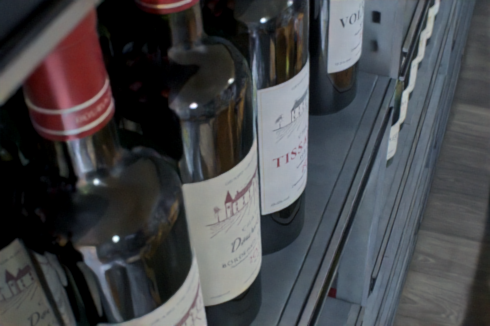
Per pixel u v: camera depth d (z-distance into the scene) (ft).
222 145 1.124
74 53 0.746
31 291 1.160
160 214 0.895
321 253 1.687
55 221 0.859
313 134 2.002
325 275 1.642
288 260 1.677
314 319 1.681
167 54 1.053
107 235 0.858
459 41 8.234
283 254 1.691
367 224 2.689
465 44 10.557
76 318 0.961
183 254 0.979
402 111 3.744
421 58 4.212
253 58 1.273
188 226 0.994
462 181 8.563
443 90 6.046
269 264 1.671
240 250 1.326
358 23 1.882
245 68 1.117
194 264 1.046
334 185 1.855
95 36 0.776
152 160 0.924
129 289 0.917
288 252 1.695
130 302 0.936
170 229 0.915
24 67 0.381
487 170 8.678
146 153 0.929
